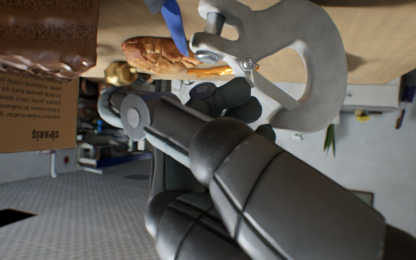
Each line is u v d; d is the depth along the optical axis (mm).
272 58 362
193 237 84
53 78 205
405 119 2209
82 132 6100
